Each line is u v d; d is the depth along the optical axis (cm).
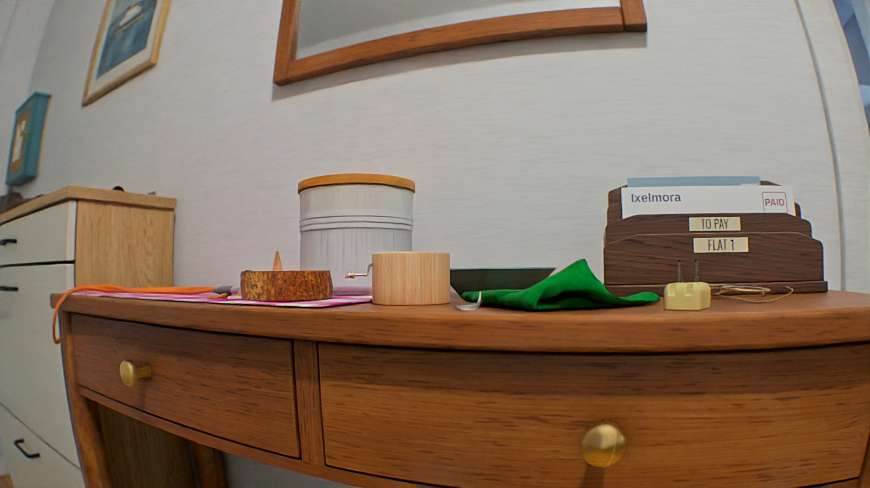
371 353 36.7
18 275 76.0
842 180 47.4
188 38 93.3
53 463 72.0
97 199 69.8
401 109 72.9
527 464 32.3
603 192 62.2
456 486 34.2
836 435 23.7
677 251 44.7
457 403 34.2
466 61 69.2
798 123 51.3
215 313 40.7
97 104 109.1
